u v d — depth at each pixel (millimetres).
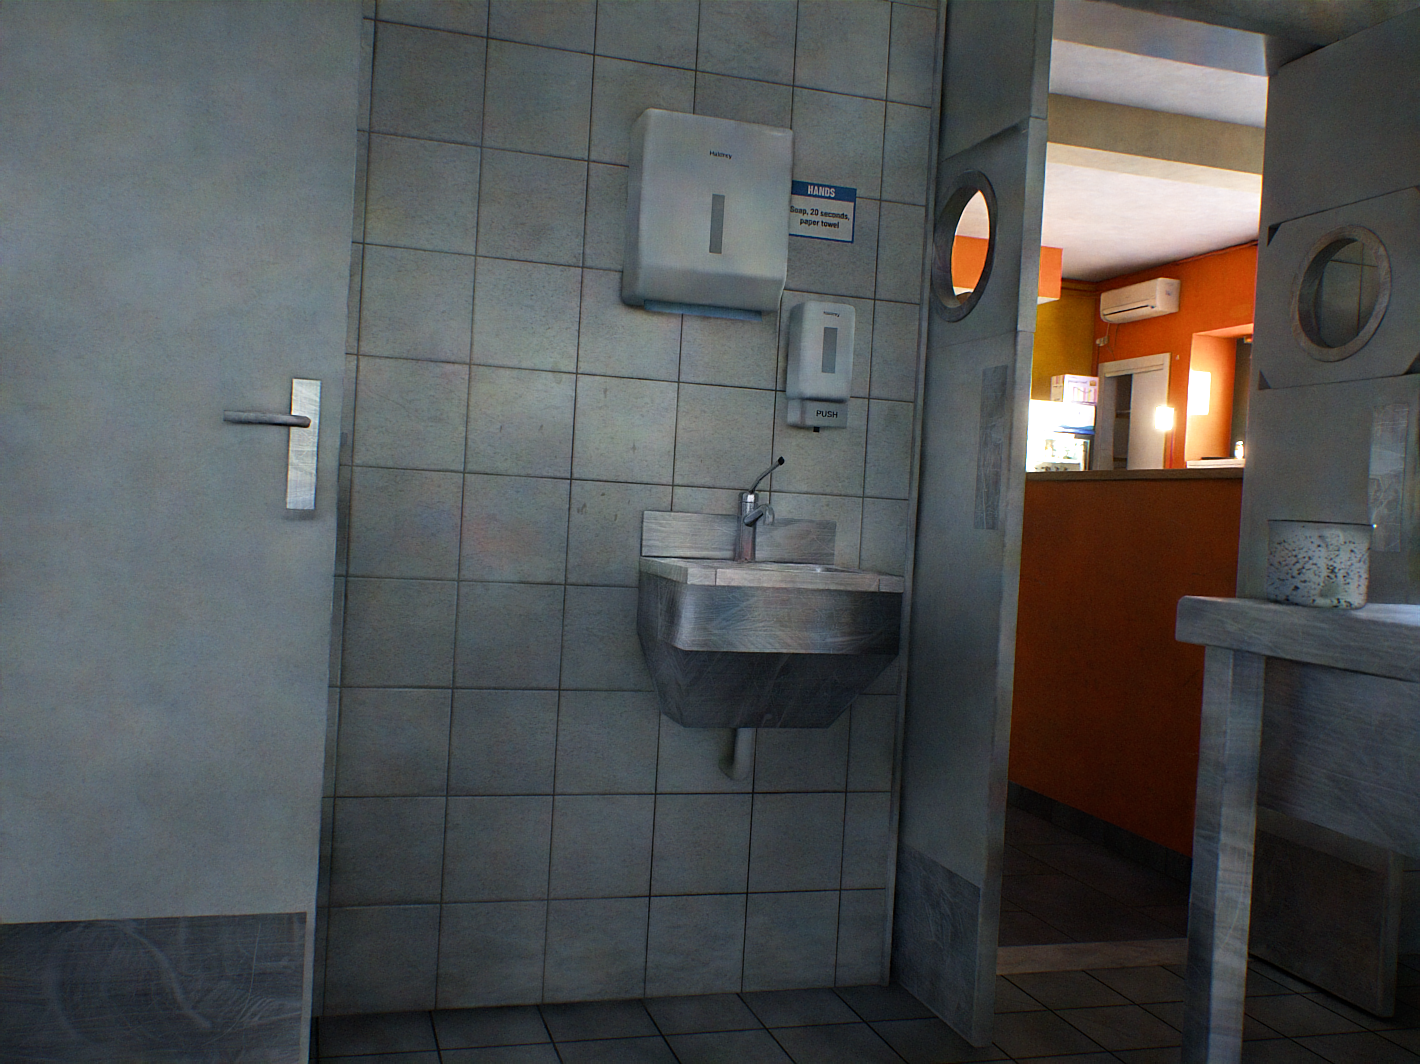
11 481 1966
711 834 2569
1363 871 2678
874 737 2665
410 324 2373
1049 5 2337
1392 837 1112
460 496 2408
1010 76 2406
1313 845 2815
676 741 2543
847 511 2632
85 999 2018
